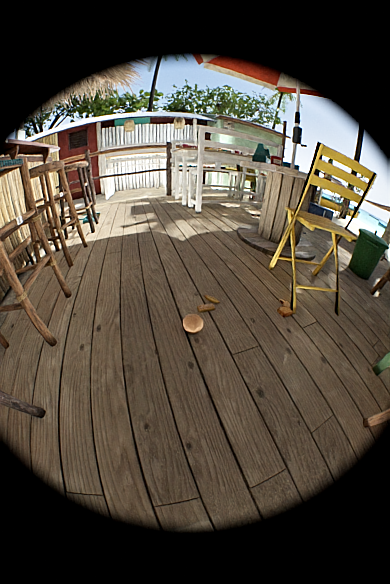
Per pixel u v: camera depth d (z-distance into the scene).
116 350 0.675
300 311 0.875
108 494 0.254
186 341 0.730
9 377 0.471
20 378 0.487
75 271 1.119
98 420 0.447
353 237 0.689
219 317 0.838
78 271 1.118
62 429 0.389
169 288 0.999
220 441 0.424
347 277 1.209
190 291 0.980
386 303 0.938
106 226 1.853
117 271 1.118
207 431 0.452
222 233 1.681
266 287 1.038
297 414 0.466
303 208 1.223
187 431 0.452
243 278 1.095
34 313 0.537
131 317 0.819
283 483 0.281
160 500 0.265
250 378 0.598
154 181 4.561
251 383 0.582
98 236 1.617
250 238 1.514
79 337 0.705
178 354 0.680
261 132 3.489
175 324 0.799
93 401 0.497
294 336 0.745
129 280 1.044
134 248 1.380
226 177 4.273
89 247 1.419
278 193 1.222
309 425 0.424
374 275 1.314
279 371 0.613
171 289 0.993
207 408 0.515
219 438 0.432
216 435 0.441
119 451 0.378
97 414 0.463
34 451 0.286
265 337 0.747
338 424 0.394
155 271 1.124
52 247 1.478
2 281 0.837
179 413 0.499
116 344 0.697
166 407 0.513
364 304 0.926
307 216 0.834
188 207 2.481
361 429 0.341
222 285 1.031
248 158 2.281
